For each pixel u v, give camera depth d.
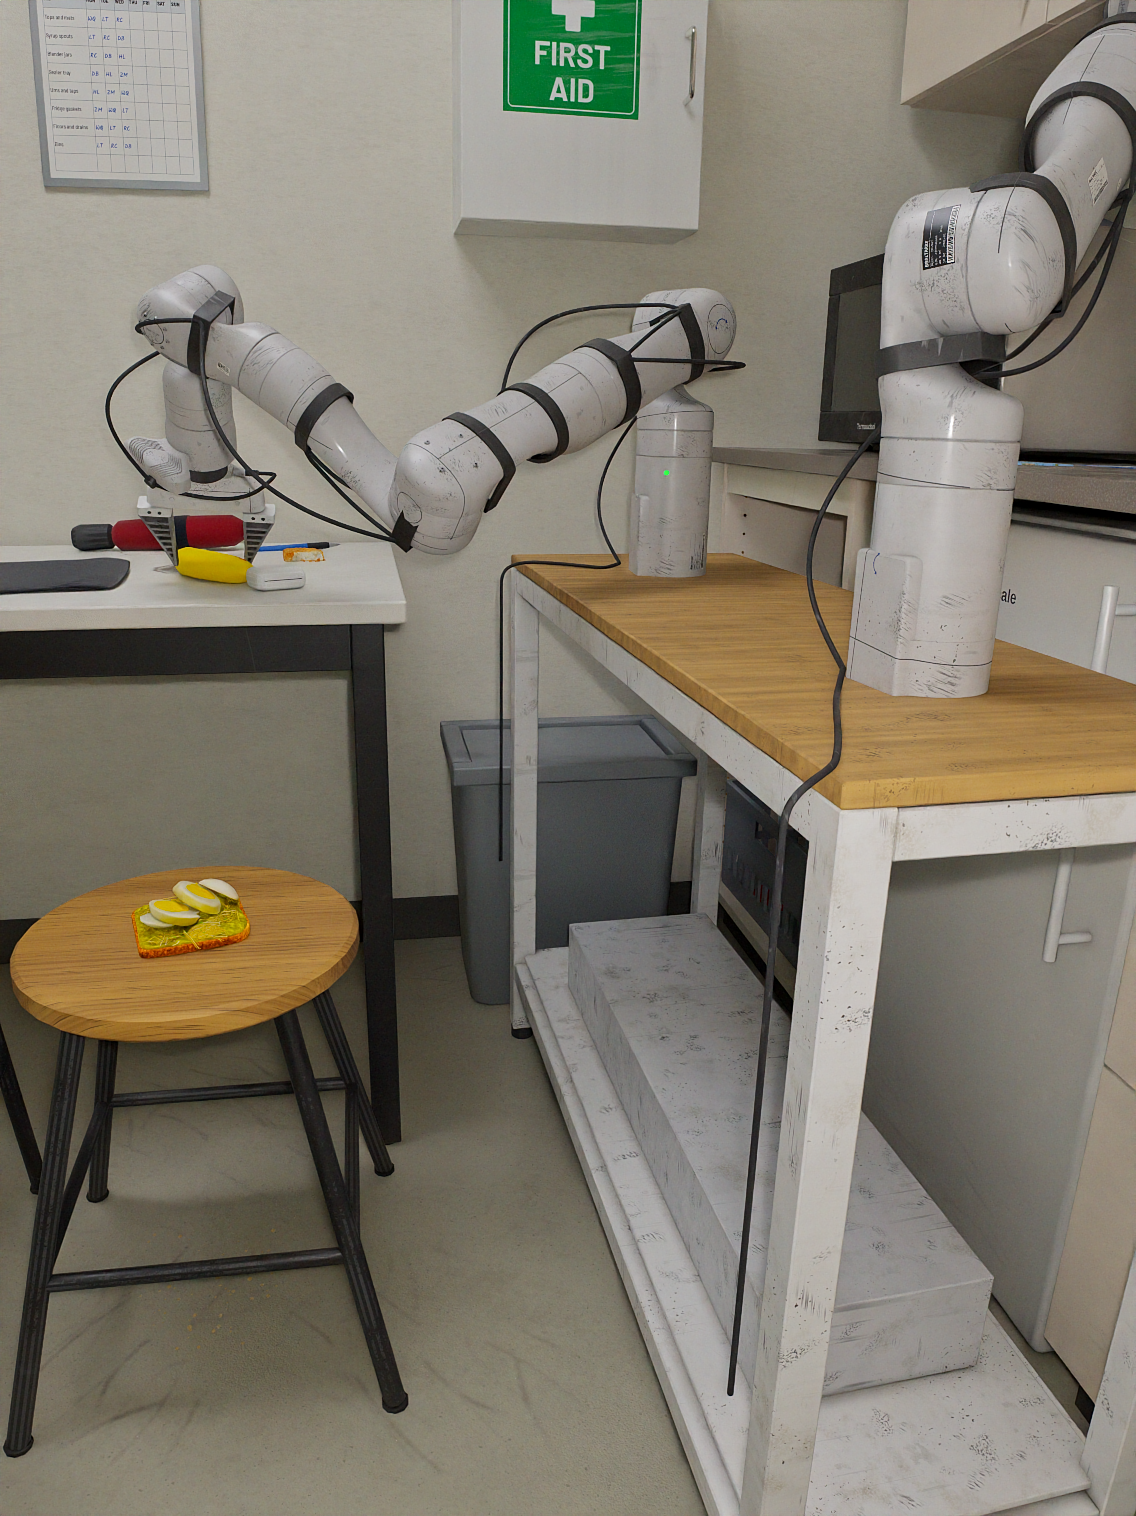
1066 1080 0.998
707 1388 0.897
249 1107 1.505
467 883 1.717
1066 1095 0.999
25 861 1.841
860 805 0.559
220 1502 0.939
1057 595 0.988
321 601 1.178
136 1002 0.915
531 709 1.528
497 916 1.727
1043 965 1.030
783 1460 0.699
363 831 1.289
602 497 1.832
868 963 0.591
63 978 0.951
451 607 1.842
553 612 1.243
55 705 1.773
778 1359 0.672
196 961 0.987
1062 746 0.623
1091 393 1.359
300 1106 0.994
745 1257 0.640
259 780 1.873
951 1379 0.906
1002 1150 1.107
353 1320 1.145
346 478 1.042
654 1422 1.030
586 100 1.514
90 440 1.662
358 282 1.663
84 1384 1.054
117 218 1.576
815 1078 0.607
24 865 1.843
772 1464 0.698
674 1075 1.170
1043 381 1.343
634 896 1.759
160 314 1.002
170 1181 1.352
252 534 1.277
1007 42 1.411
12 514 1.673
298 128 1.583
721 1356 0.930
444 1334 1.130
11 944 1.875
